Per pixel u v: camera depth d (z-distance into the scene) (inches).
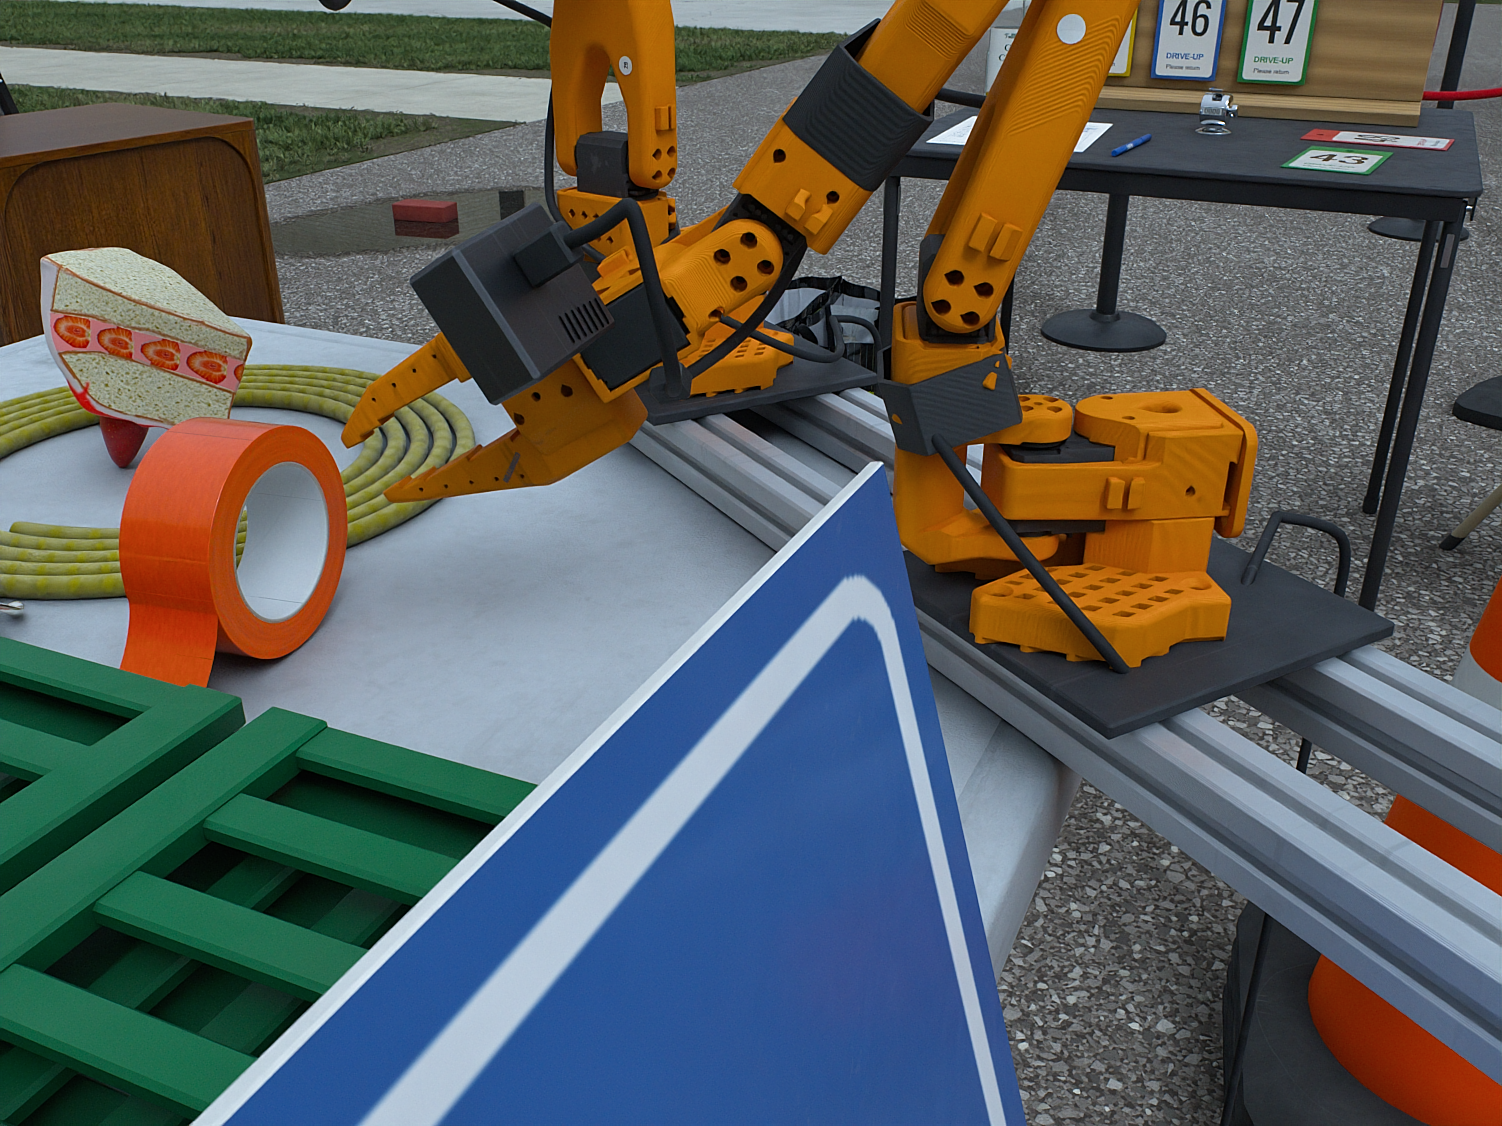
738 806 10.08
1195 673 17.61
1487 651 39.80
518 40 419.75
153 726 15.70
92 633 21.45
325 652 20.92
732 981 9.86
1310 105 82.41
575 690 19.93
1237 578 20.11
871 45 15.79
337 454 28.46
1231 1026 50.69
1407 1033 42.82
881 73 15.63
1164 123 80.54
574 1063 8.14
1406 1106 43.24
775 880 10.53
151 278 26.65
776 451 25.38
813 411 28.44
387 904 14.15
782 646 10.85
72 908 12.87
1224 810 15.68
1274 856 15.15
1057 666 17.76
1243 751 16.41
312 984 12.10
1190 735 16.92
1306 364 129.53
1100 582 18.45
